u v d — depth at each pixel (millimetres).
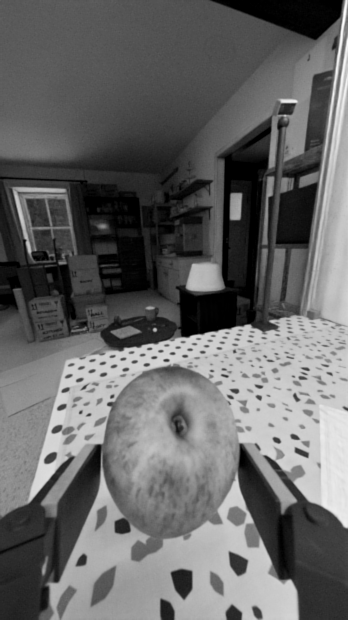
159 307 3372
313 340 566
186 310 1922
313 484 235
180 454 73
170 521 69
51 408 1325
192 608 158
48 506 62
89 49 1614
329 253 673
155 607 159
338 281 656
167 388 87
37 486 247
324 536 51
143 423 78
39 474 260
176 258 2940
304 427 307
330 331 615
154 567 179
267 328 635
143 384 93
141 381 96
